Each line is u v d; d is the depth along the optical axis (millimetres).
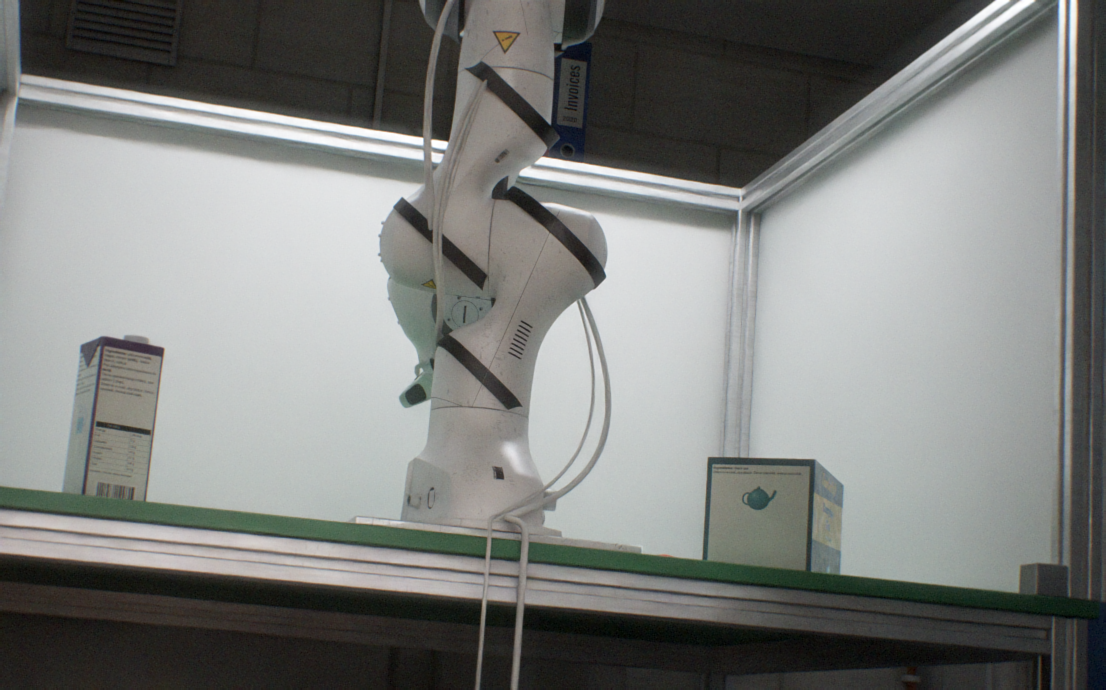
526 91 2023
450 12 2104
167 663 3181
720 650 2951
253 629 2799
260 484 2896
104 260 2895
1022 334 2238
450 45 4237
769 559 2115
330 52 4155
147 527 1746
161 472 2858
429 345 2355
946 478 2383
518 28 2027
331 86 4140
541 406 3046
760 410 3061
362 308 2994
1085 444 2037
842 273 2799
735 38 4430
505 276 1999
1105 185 2097
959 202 2447
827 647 2553
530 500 1881
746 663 2835
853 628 1922
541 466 3027
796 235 3003
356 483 2938
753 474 2144
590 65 4009
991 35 2343
